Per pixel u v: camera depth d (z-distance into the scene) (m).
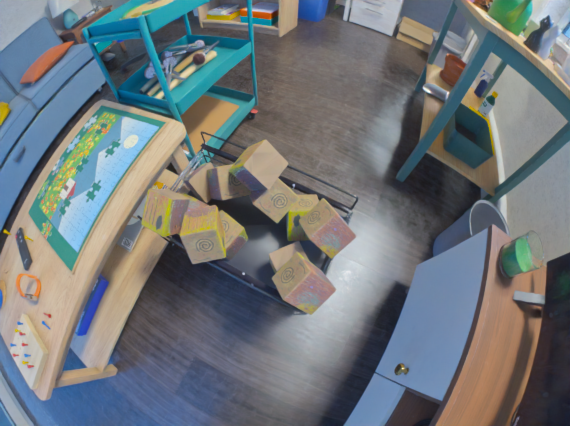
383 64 1.387
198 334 0.757
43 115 0.890
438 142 0.789
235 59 0.716
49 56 0.768
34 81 0.734
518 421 0.162
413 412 0.397
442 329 0.418
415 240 0.900
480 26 0.346
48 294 0.383
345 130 1.104
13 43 0.598
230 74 1.275
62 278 0.403
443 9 1.366
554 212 0.423
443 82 0.980
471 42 1.183
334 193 0.972
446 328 0.405
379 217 0.936
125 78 1.339
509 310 0.315
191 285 0.823
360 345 0.750
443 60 1.309
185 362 0.713
